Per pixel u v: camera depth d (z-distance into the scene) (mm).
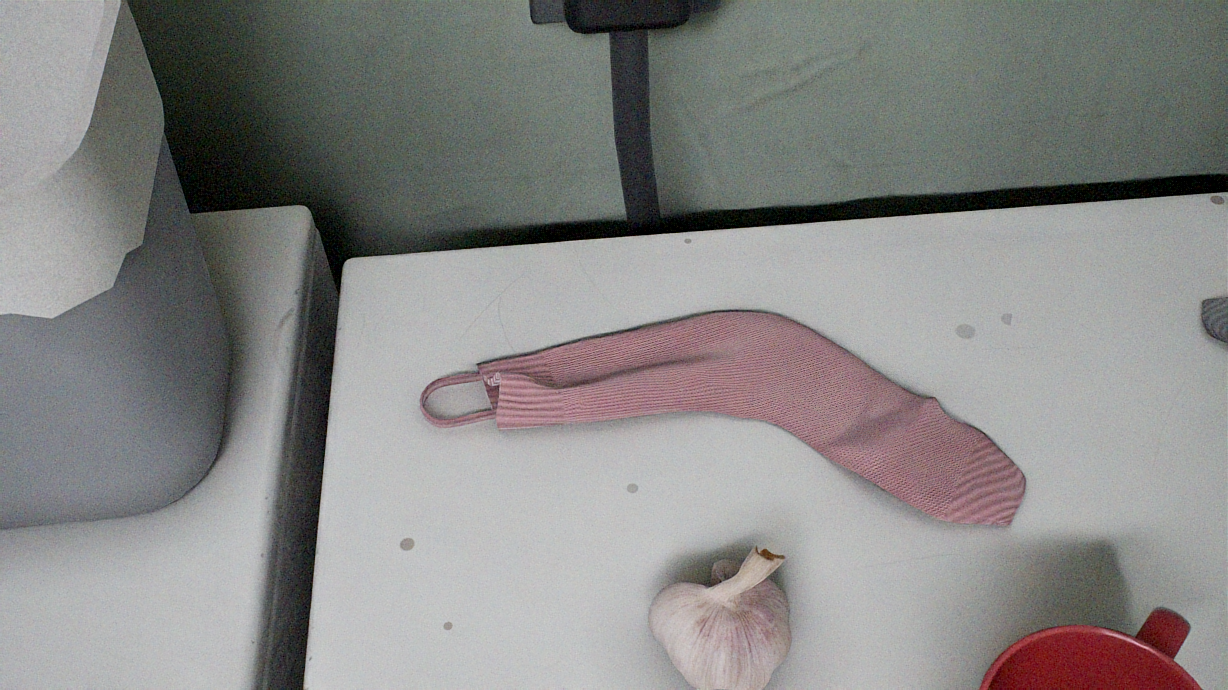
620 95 732
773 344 628
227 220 708
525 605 553
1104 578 548
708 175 893
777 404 610
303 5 763
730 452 599
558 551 569
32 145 575
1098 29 813
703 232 693
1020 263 667
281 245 694
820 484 586
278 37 780
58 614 554
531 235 928
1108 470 583
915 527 569
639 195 794
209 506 587
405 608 555
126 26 491
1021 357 627
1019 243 676
